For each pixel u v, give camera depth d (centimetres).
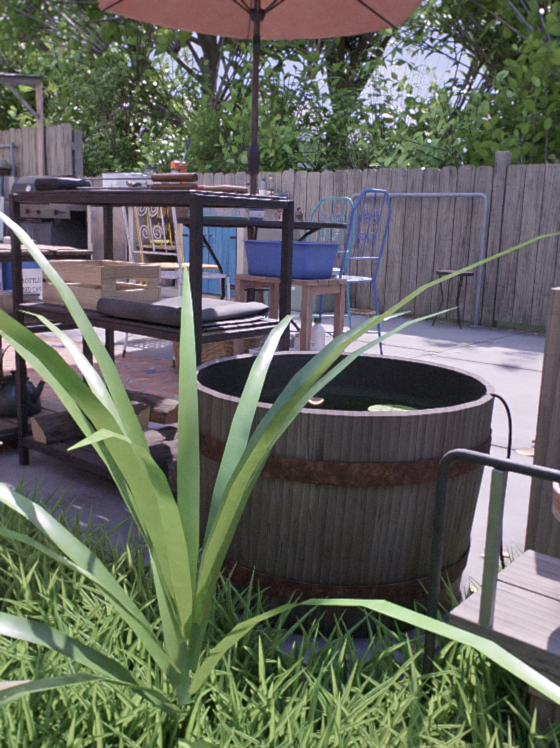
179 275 382.8
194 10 467.7
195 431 87.0
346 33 481.5
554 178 530.2
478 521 189.3
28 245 84.1
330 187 651.9
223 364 165.5
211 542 75.9
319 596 130.2
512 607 103.7
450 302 593.3
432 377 168.9
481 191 565.4
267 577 132.5
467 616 100.8
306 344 309.2
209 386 160.5
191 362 91.0
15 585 131.9
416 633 114.2
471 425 131.1
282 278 189.4
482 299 576.6
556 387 139.7
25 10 1032.7
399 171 607.1
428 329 550.4
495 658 40.8
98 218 763.2
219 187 180.1
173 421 211.3
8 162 962.4
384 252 625.8
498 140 848.4
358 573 129.0
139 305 179.4
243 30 502.7
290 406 67.3
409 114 932.4
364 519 126.0
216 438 133.4
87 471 217.5
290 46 1043.7
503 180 553.4
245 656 111.9
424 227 599.3
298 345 331.3
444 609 131.3
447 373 165.1
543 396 141.5
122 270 202.6
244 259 648.5
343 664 110.1
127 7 456.0
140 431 81.9
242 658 112.0
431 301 603.8
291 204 185.7
